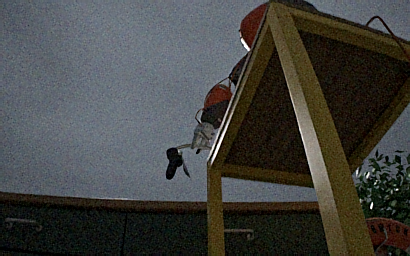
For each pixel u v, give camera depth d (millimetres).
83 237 924
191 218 983
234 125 734
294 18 554
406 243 1362
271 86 694
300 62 443
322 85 690
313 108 381
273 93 707
